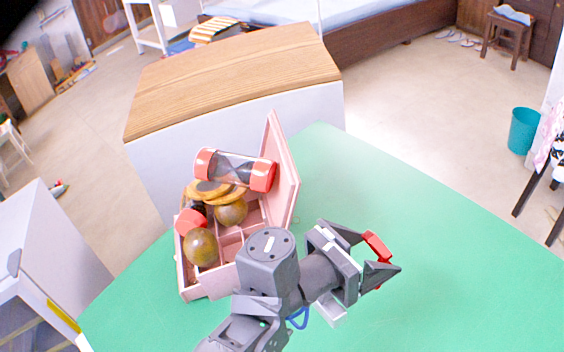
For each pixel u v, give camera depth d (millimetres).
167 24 2891
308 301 542
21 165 2377
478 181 2033
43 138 2529
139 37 2863
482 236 974
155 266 944
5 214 884
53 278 964
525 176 2064
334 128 1171
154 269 940
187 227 808
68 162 2285
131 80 2802
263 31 1429
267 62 1270
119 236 1905
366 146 1128
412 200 1026
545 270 930
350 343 848
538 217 1927
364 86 2469
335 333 858
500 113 2343
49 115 2738
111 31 3259
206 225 833
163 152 1205
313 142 1140
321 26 2132
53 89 3068
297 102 1234
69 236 1136
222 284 858
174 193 1378
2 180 2172
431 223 991
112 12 3076
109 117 2515
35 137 2569
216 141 1257
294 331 860
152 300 898
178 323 870
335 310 606
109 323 870
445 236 973
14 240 826
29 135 2614
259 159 757
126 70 2940
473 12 2738
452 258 943
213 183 800
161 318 876
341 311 606
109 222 1959
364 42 2461
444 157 2116
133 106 1198
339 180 1062
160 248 970
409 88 2457
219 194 774
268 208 879
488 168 2083
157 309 887
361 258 943
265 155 880
